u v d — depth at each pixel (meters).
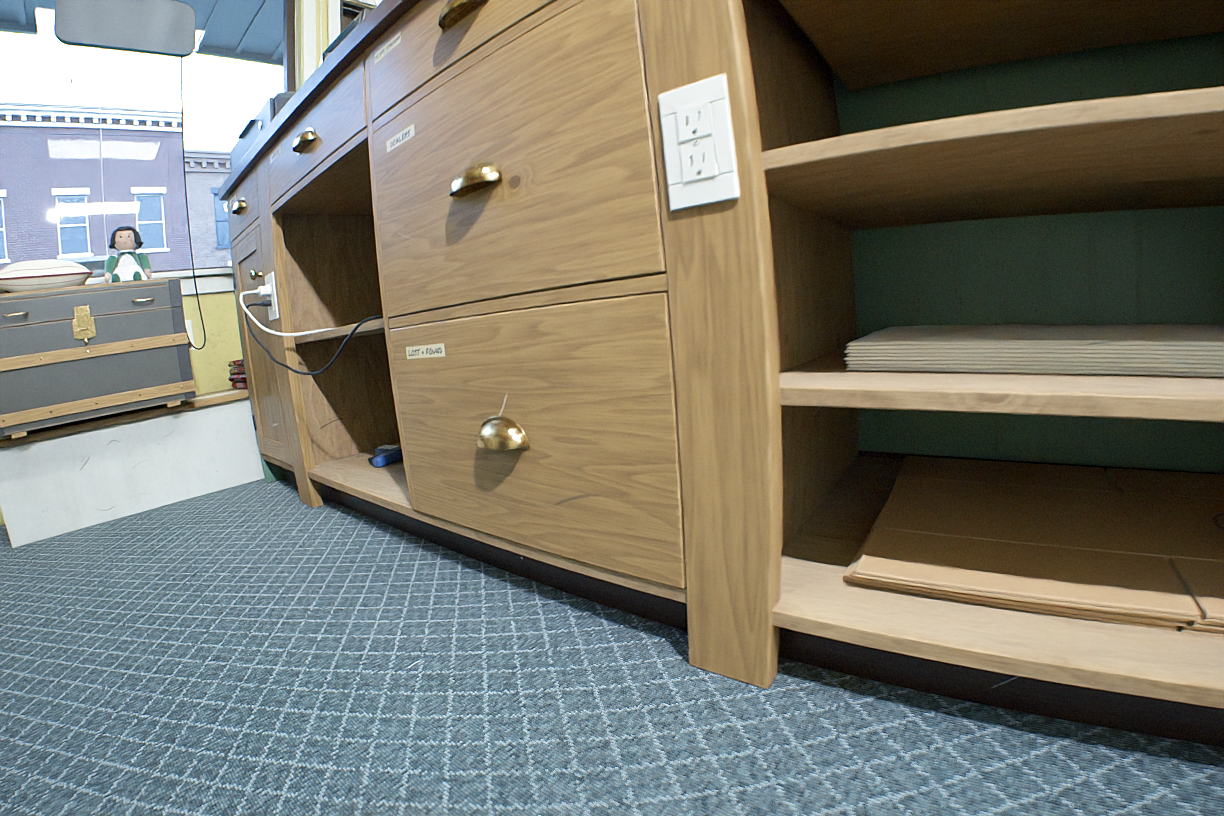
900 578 0.479
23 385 1.004
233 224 1.374
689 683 0.546
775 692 0.510
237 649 0.640
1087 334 0.452
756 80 0.545
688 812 0.376
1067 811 0.287
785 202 0.610
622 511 0.597
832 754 0.412
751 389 0.472
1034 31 0.508
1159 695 0.280
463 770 0.440
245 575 0.883
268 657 0.624
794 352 0.636
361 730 0.494
